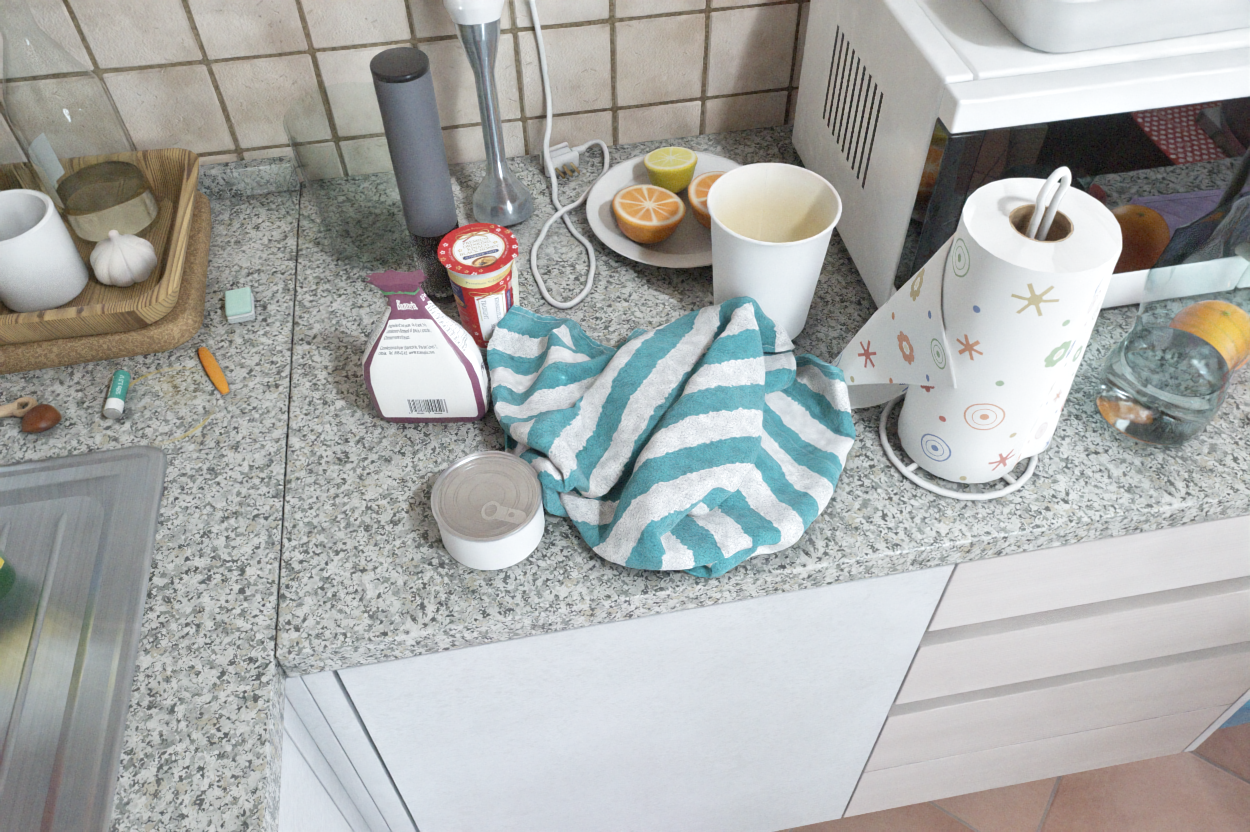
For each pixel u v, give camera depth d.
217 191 1.078
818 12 0.977
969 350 0.711
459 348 0.806
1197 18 0.749
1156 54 0.761
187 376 0.910
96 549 0.793
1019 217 0.689
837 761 1.168
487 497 0.762
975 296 0.680
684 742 1.039
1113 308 0.953
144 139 1.038
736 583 0.765
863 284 0.981
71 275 0.898
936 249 0.832
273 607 0.750
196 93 1.011
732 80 1.112
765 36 1.079
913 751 1.190
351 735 0.884
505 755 0.979
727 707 0.991
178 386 0.902
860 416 0.867
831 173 1.006
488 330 0.895
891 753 1.182
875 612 0.891
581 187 1.092
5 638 0.742
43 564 0.784
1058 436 0.849
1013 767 1.308
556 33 1.032
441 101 1.067
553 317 0.933
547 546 0.782
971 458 0.786
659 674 0.906
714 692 0.958
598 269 1.001
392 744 0.913
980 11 0.806
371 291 0.984
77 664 0.723
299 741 0.832
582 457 0.804
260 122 1.047
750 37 1.077
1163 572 0.937
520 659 0.835
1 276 0.861
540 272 0.999
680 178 1.038
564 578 0.763
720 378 0.812
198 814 0.649
